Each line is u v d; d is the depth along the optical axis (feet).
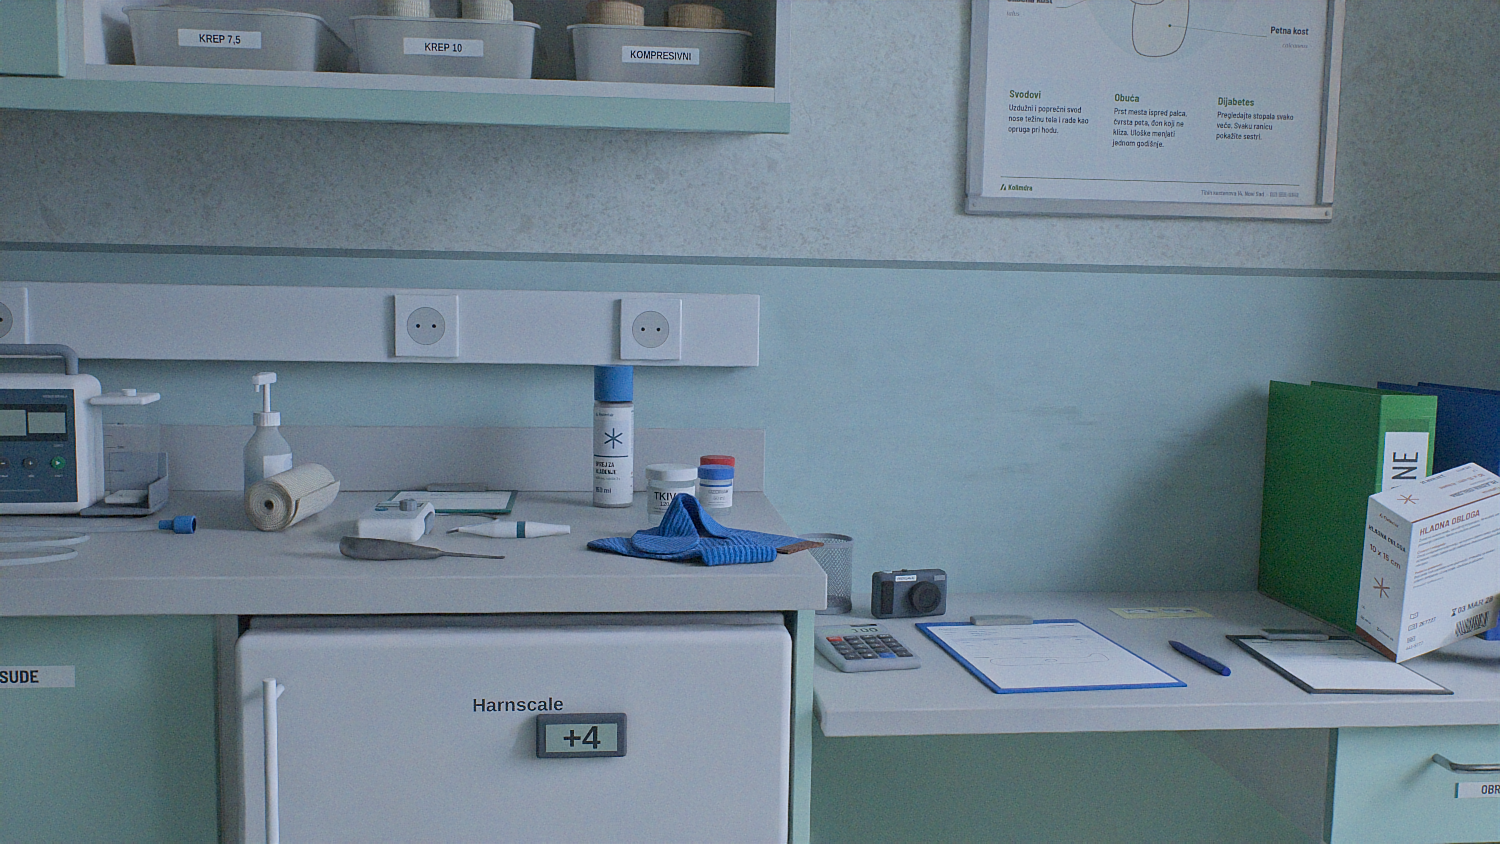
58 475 5.184
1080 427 6.428
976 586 6.455
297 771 4.311
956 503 6.401
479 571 4.396
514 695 4.361
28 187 5.808
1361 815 4.926
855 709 4.606
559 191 6.052
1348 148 6.429
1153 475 6.493
